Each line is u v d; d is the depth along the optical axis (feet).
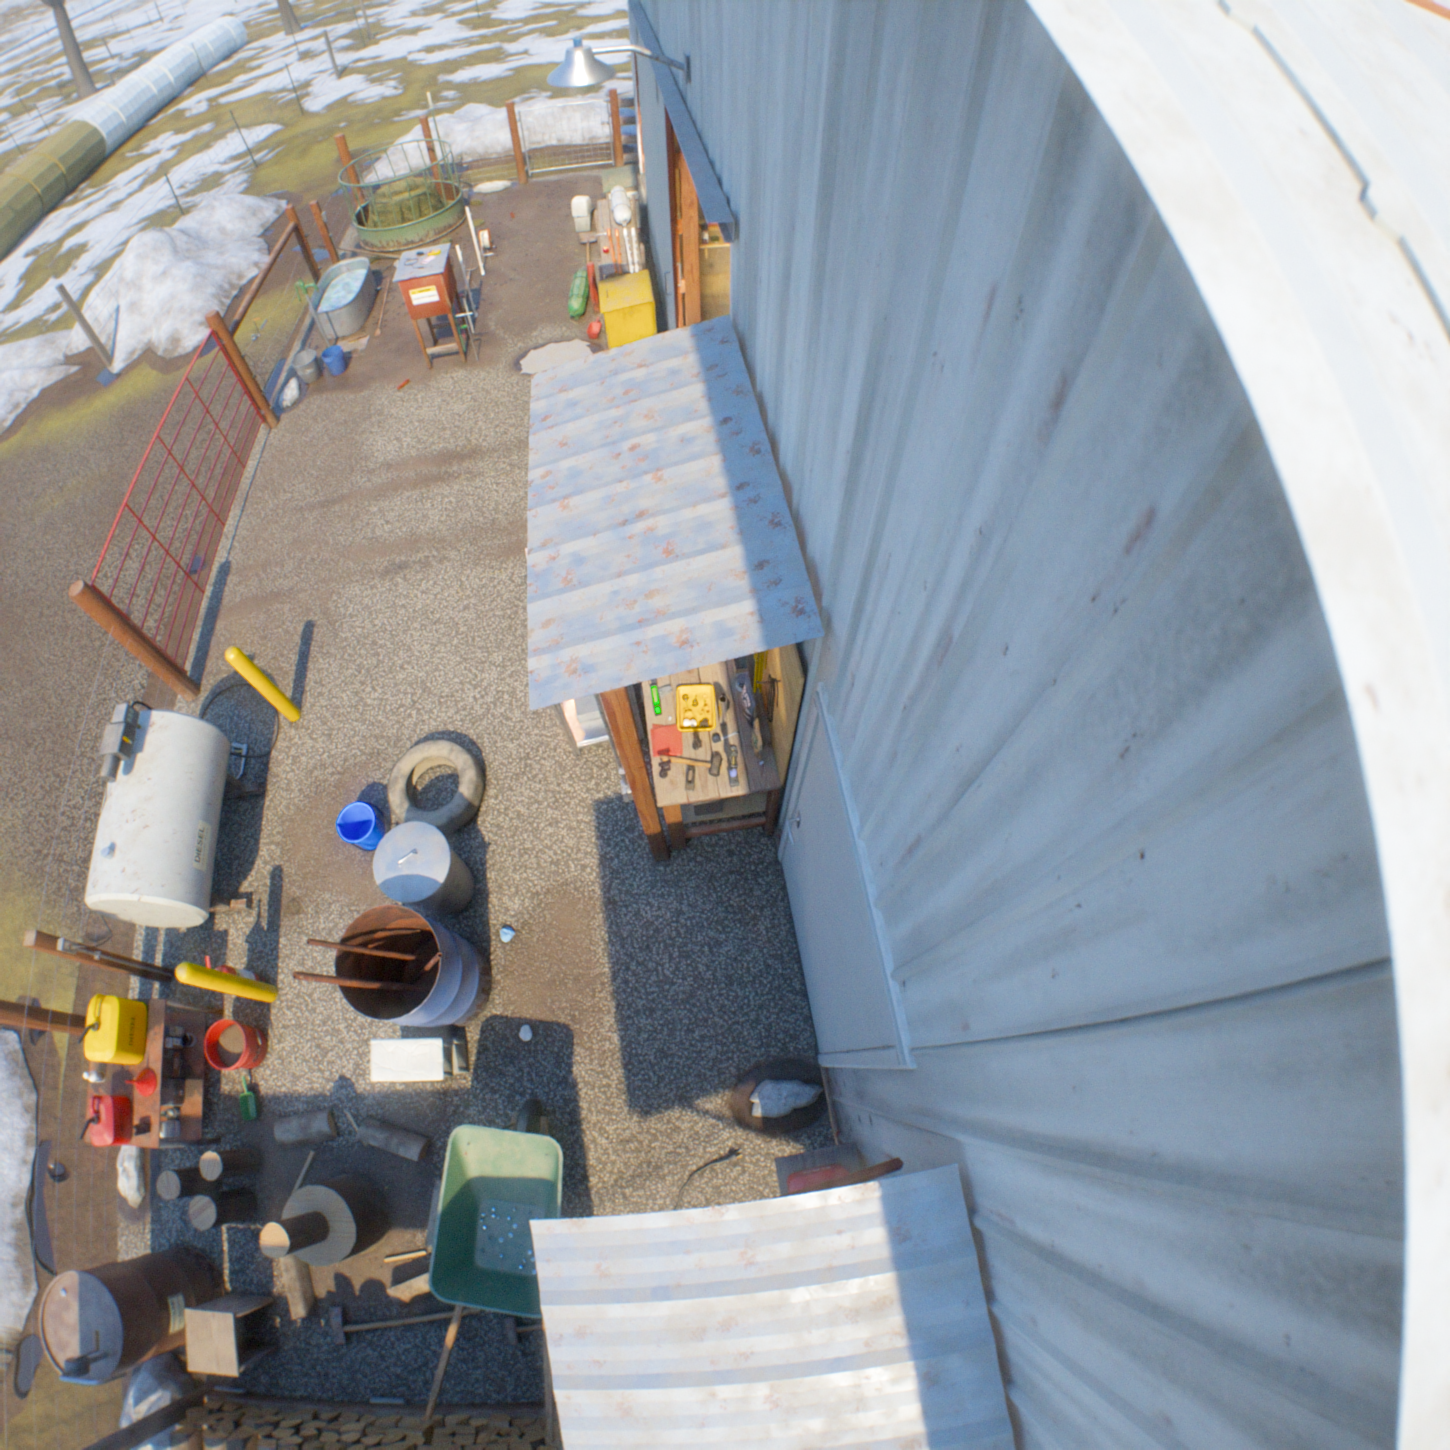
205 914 11.758
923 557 4.562
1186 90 1.152
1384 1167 1.359
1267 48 1.273
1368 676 0.893
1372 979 1.434
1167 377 2.073
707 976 13.024
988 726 4.010
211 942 12.884
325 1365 8.890
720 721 12.624
